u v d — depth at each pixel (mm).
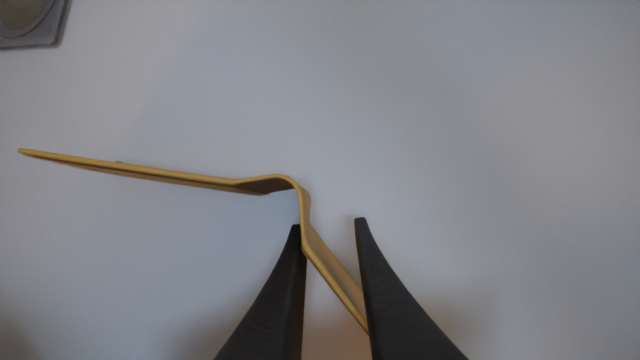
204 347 168
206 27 180
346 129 175
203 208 173
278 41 179
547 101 175
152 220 173
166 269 171
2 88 180
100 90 179
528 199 171
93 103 178
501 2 180
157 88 178
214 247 171
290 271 100
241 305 169
